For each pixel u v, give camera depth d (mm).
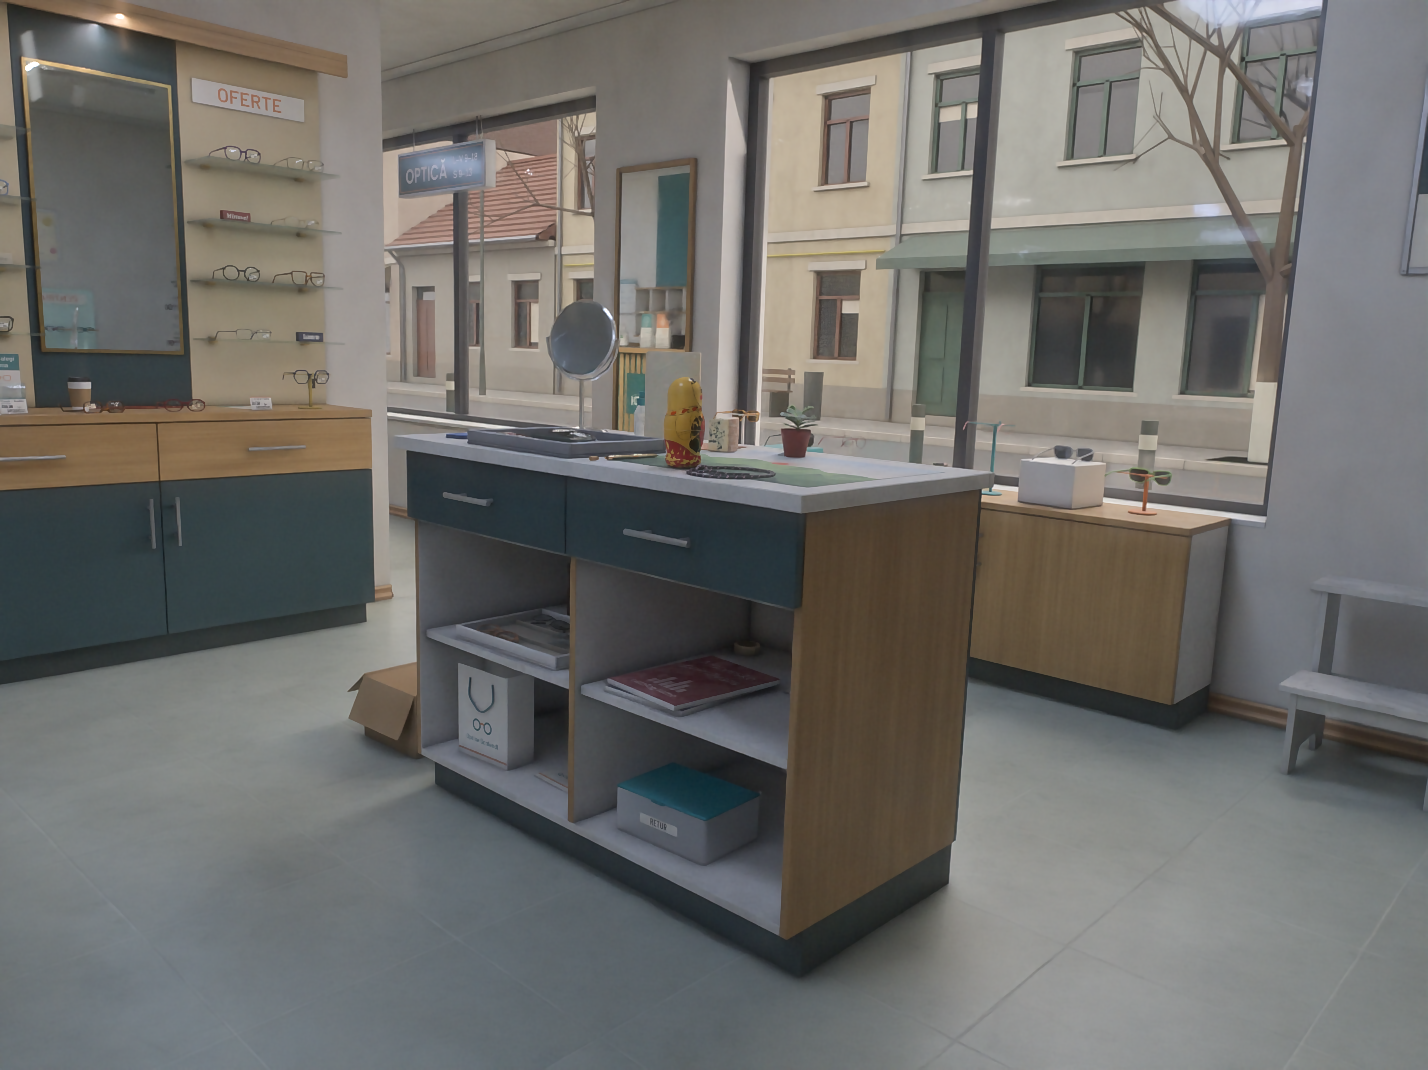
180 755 2768
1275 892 2239
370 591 4069
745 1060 1650
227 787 2582
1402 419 2988
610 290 5159
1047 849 2401
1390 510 3030
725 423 2287
